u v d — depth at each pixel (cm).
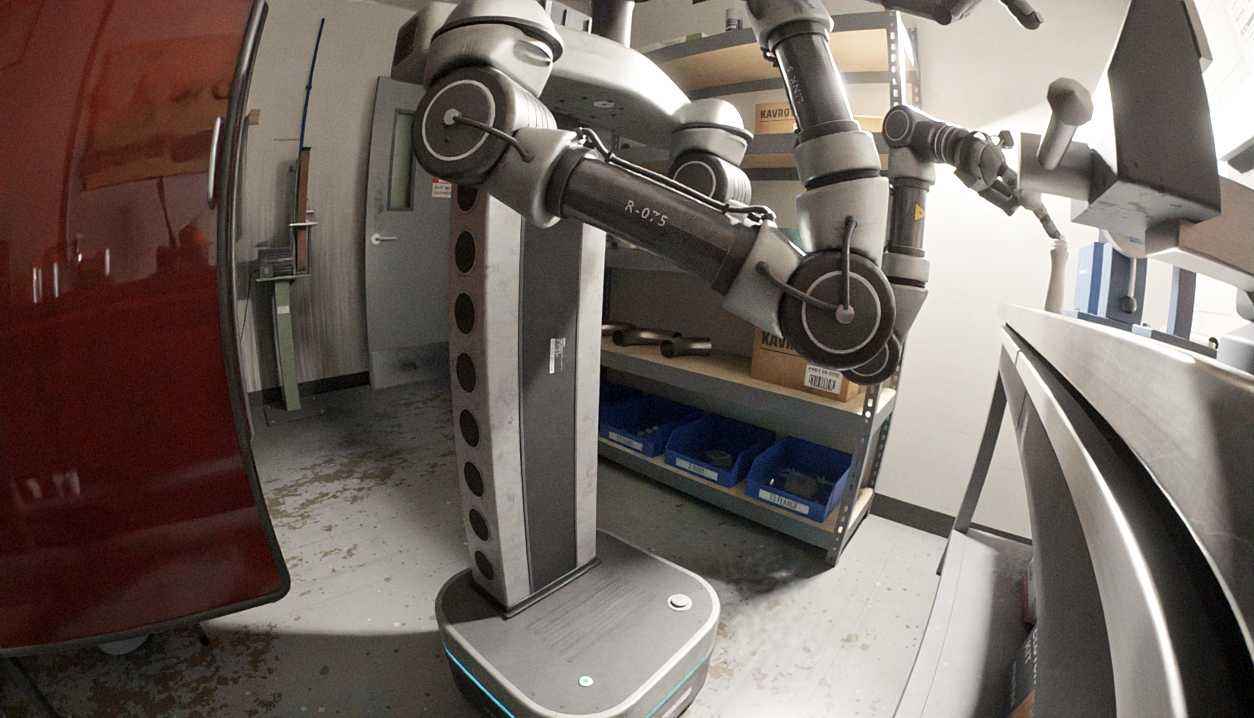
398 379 280.1
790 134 119.6
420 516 145.7
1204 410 5.2
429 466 182.8
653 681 64.0
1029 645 57.5
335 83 210.1
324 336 253.6
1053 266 42.1
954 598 88.8
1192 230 9.0
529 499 75.8
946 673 66.5
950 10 20.4
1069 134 10.3
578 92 53.1
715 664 95.0
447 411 249.1
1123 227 14.9
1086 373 17.2
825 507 135.7
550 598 82.2
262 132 185.0
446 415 242.9
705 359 178.7
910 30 116.2
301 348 242.3
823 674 89.8
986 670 64.3
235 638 71.7
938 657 71.2
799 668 92.4
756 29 33.3
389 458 185.0
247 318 209.5
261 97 175.8
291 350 215.0
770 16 31.1
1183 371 6.7
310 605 92.9
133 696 37.1
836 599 116.9
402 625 95.6
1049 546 22.8
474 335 64.5
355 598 100.6
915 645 94.9
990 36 98.4
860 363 35.9
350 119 227.4
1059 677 12.3
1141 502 10.5
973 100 111.2
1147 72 7.1
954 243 128.9
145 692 40.8
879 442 157.0
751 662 95.3
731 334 194.8
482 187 41.6
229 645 68.8
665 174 200.1
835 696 82.6
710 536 150.1
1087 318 51.5
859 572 128.7
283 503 135.4
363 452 187.0
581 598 83.1
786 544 145.6
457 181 37.3
